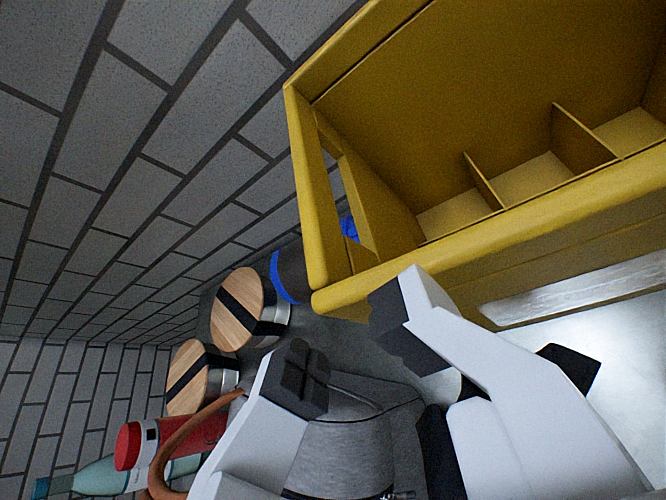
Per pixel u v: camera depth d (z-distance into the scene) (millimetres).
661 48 204
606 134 278
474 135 277
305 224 125
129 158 369
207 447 421
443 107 242
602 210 59
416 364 53
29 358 1005
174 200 457
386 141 270
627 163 56
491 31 188
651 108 250
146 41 251
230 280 558
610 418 216
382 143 271
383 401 267
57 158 349
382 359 376
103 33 239
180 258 635
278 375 67
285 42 271
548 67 217
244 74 294
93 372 1150
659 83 225
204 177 421
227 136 362
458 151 295
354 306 100
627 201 56
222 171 416
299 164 149
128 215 474
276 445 64
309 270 112
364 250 155
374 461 216
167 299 854
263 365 77
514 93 237
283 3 241
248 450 61
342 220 384
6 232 462
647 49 208
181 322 1100
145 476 455
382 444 228
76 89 278
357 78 209
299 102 196
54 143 329
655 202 58
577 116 269
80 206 435
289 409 69
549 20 184
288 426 67
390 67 204
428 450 277
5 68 246
